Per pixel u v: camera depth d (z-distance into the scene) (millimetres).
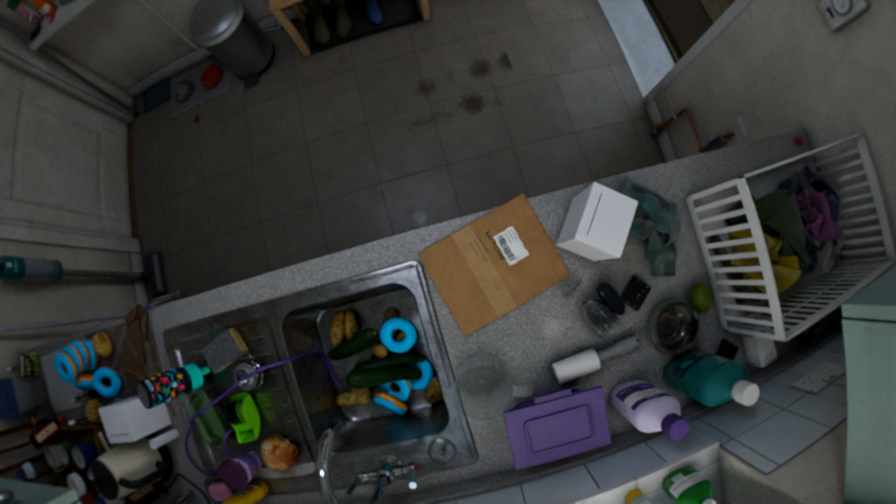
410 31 1892
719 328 857
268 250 1797
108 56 1471
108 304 1464
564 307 866
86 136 1494
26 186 1062
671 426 597
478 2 1906
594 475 711
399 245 881
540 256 872
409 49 1882
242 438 801
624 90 1856
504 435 841
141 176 1842
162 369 855
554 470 775
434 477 833
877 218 703
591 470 735
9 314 857
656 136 1834
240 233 1806
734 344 852
